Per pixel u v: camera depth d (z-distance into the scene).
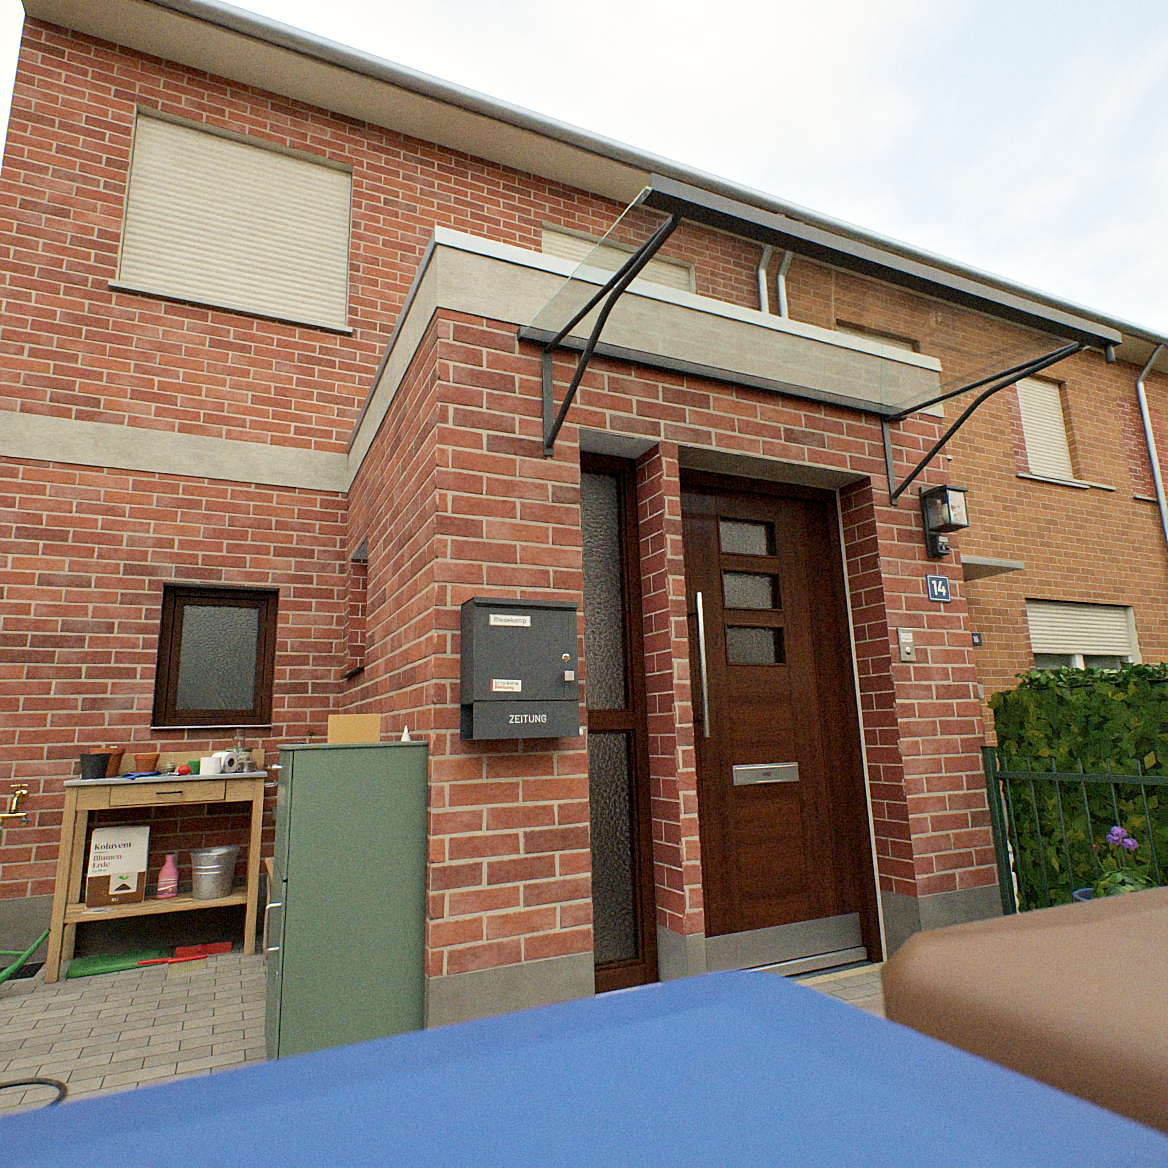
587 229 5.879
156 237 4.543
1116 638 7.976
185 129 4.750
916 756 3.241
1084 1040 0.334
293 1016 2.096
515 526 2.635
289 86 4.927
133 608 4.039
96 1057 2.459
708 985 0.362
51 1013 2.878
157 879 3.844
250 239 4.790
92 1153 0.215
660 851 2.788
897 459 3.565
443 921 2.272
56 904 3.304
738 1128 0.218
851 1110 0.226
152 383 4.296
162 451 4.245
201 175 4.736
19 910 3.585
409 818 2.335
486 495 2.612
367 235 5.059
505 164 5.654
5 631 3.779
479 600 2.349
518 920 2.367
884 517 3.447
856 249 2.180
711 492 3.370
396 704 2.906
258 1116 0.233
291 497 4.509
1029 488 7.694
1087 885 3.031
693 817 2.712
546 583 2.641
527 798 2.457
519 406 2.736
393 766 2.345
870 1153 0.204
